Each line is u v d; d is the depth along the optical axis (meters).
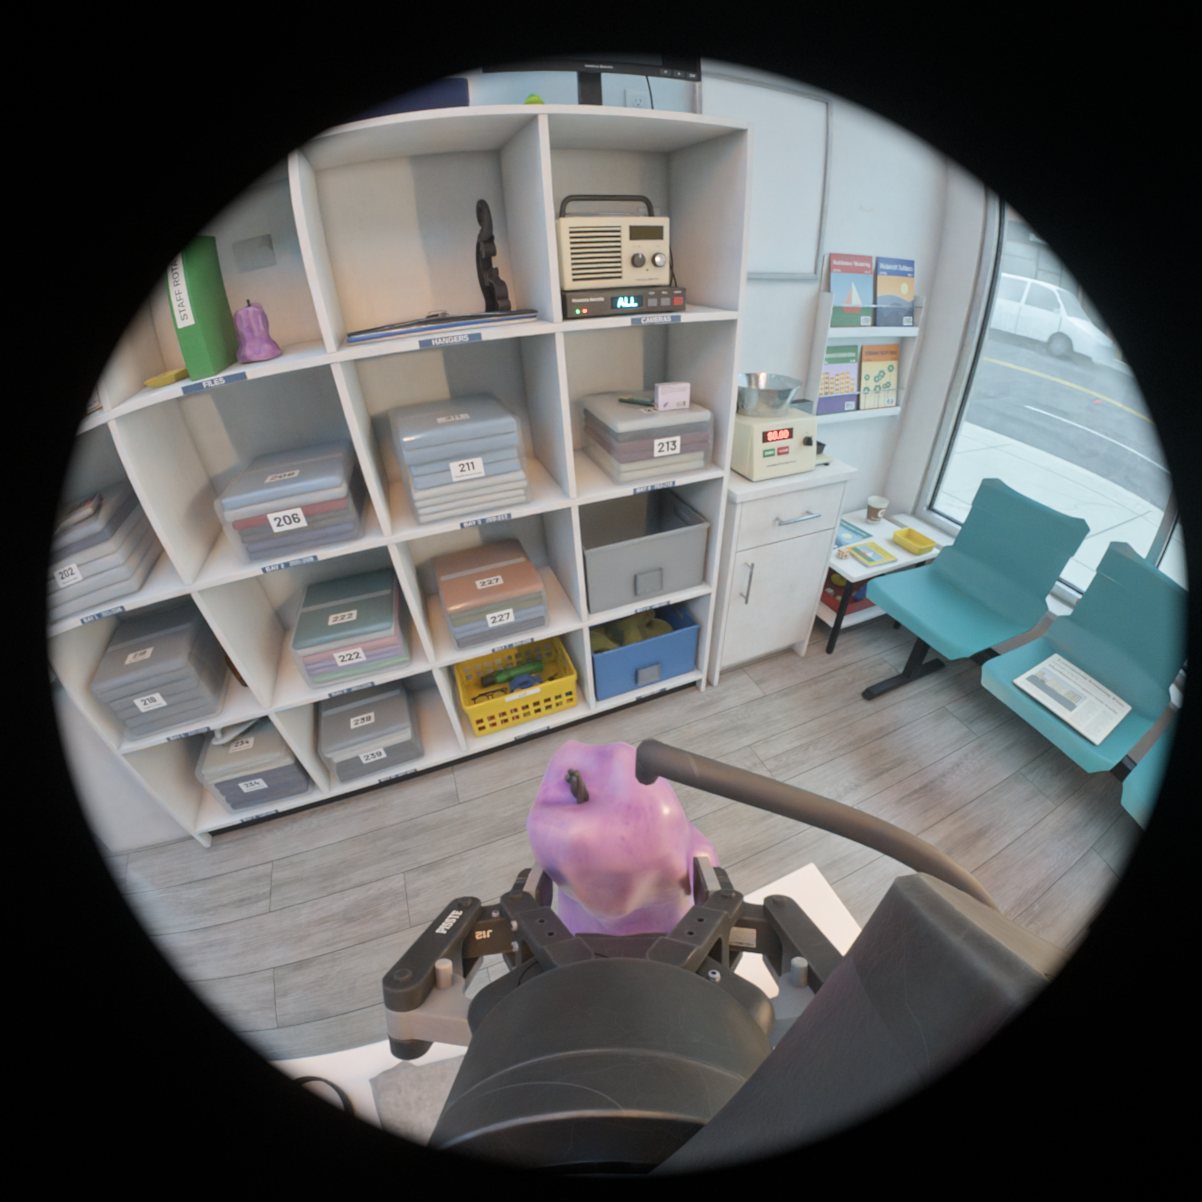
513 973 0.135
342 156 0.864
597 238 1.034
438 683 1.464
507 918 0.171
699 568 1.643
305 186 0.780
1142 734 1.160
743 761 1.722
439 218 1.109
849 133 1.307
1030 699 1.321
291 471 1.092
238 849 1.468
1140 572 1.259
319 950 1.235
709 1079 0.071
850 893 1.337
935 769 1.649
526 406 1.470
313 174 0.913
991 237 1.474
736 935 0.173
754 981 0.445
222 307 0.926
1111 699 1.286
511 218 1.118
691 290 1.310
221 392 1.131
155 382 0.857
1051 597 1.683
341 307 1.141
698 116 0.870
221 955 1.189
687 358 1.433
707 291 1.246
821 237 1.480
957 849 1.410
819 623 2.318
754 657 2.127
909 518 2.193
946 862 0.064
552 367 1.127
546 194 0.879
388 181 1.018
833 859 1.423
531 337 1.229
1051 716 1.265
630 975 0.098
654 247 1.087
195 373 0.832
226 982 1.127
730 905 0.173
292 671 1.401
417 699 1.872
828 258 1.546
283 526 1.057
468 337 0.979
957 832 1.455
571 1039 0.079
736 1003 0.101
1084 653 1.431
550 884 0.218
